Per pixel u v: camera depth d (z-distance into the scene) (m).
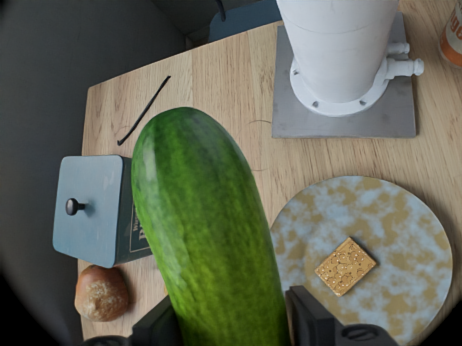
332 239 0.276
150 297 0.357
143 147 0.070
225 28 0.785
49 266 0.522
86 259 0.306
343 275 0.257
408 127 0.263
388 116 0.274
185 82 0.417
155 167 0.065
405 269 0.239
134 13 0.978
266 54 0.367
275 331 0.066
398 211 0.248
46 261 0.518
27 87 0.545
